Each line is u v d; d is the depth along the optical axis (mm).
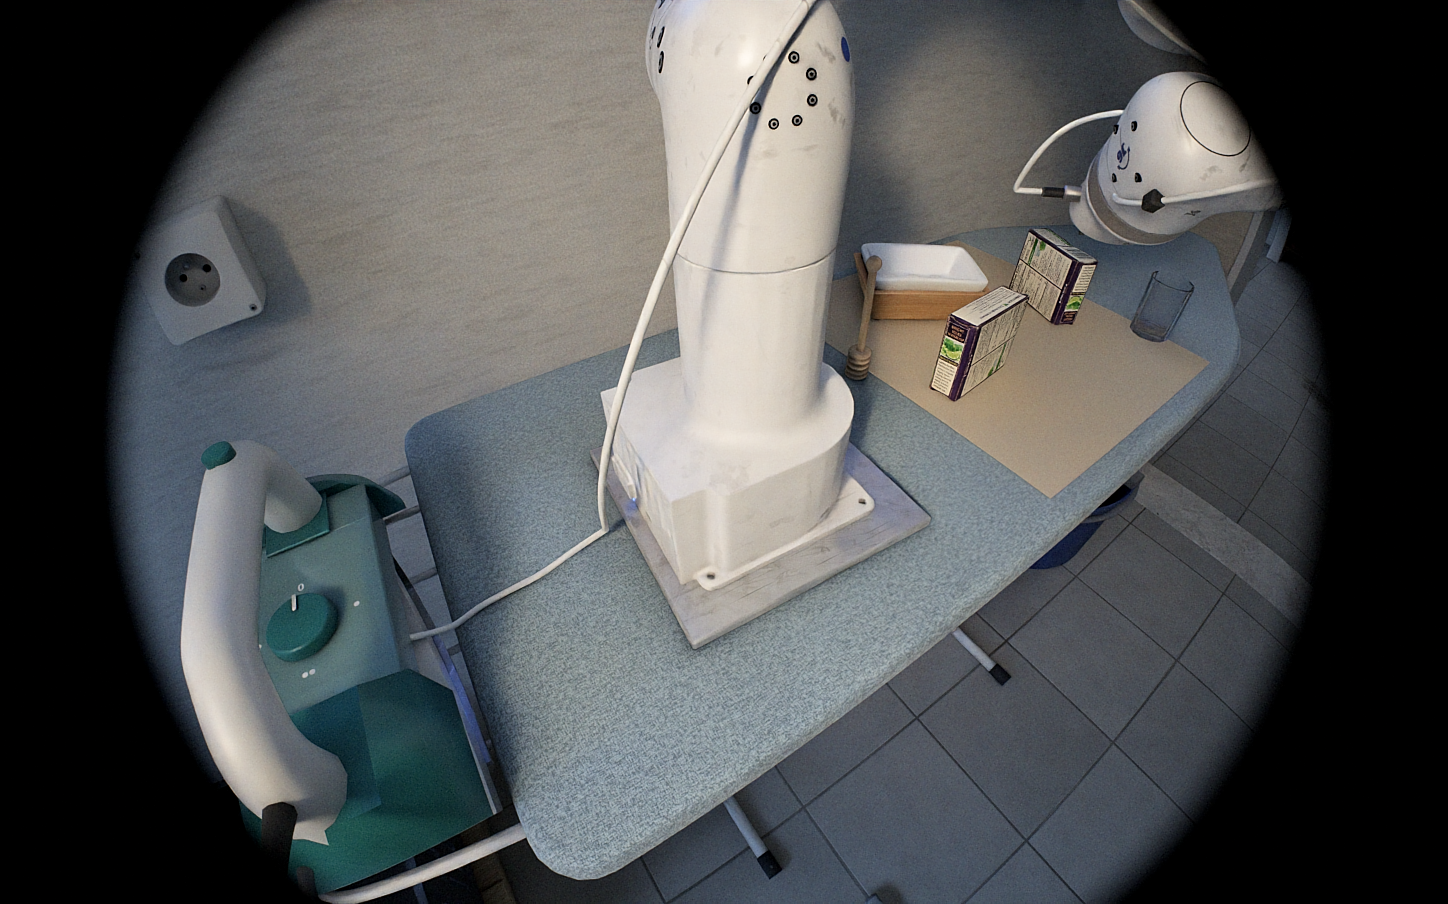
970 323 399
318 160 352
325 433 470
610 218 509
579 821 230
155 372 356
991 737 1029
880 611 307
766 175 198
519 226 466
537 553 342
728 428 289
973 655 1152
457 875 698
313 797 167
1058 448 400
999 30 625
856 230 699
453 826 214
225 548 194
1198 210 252
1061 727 1031
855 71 556
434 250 438
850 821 933
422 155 391
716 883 865
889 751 1024
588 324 563
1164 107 227
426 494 383
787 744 259
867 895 840
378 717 212
